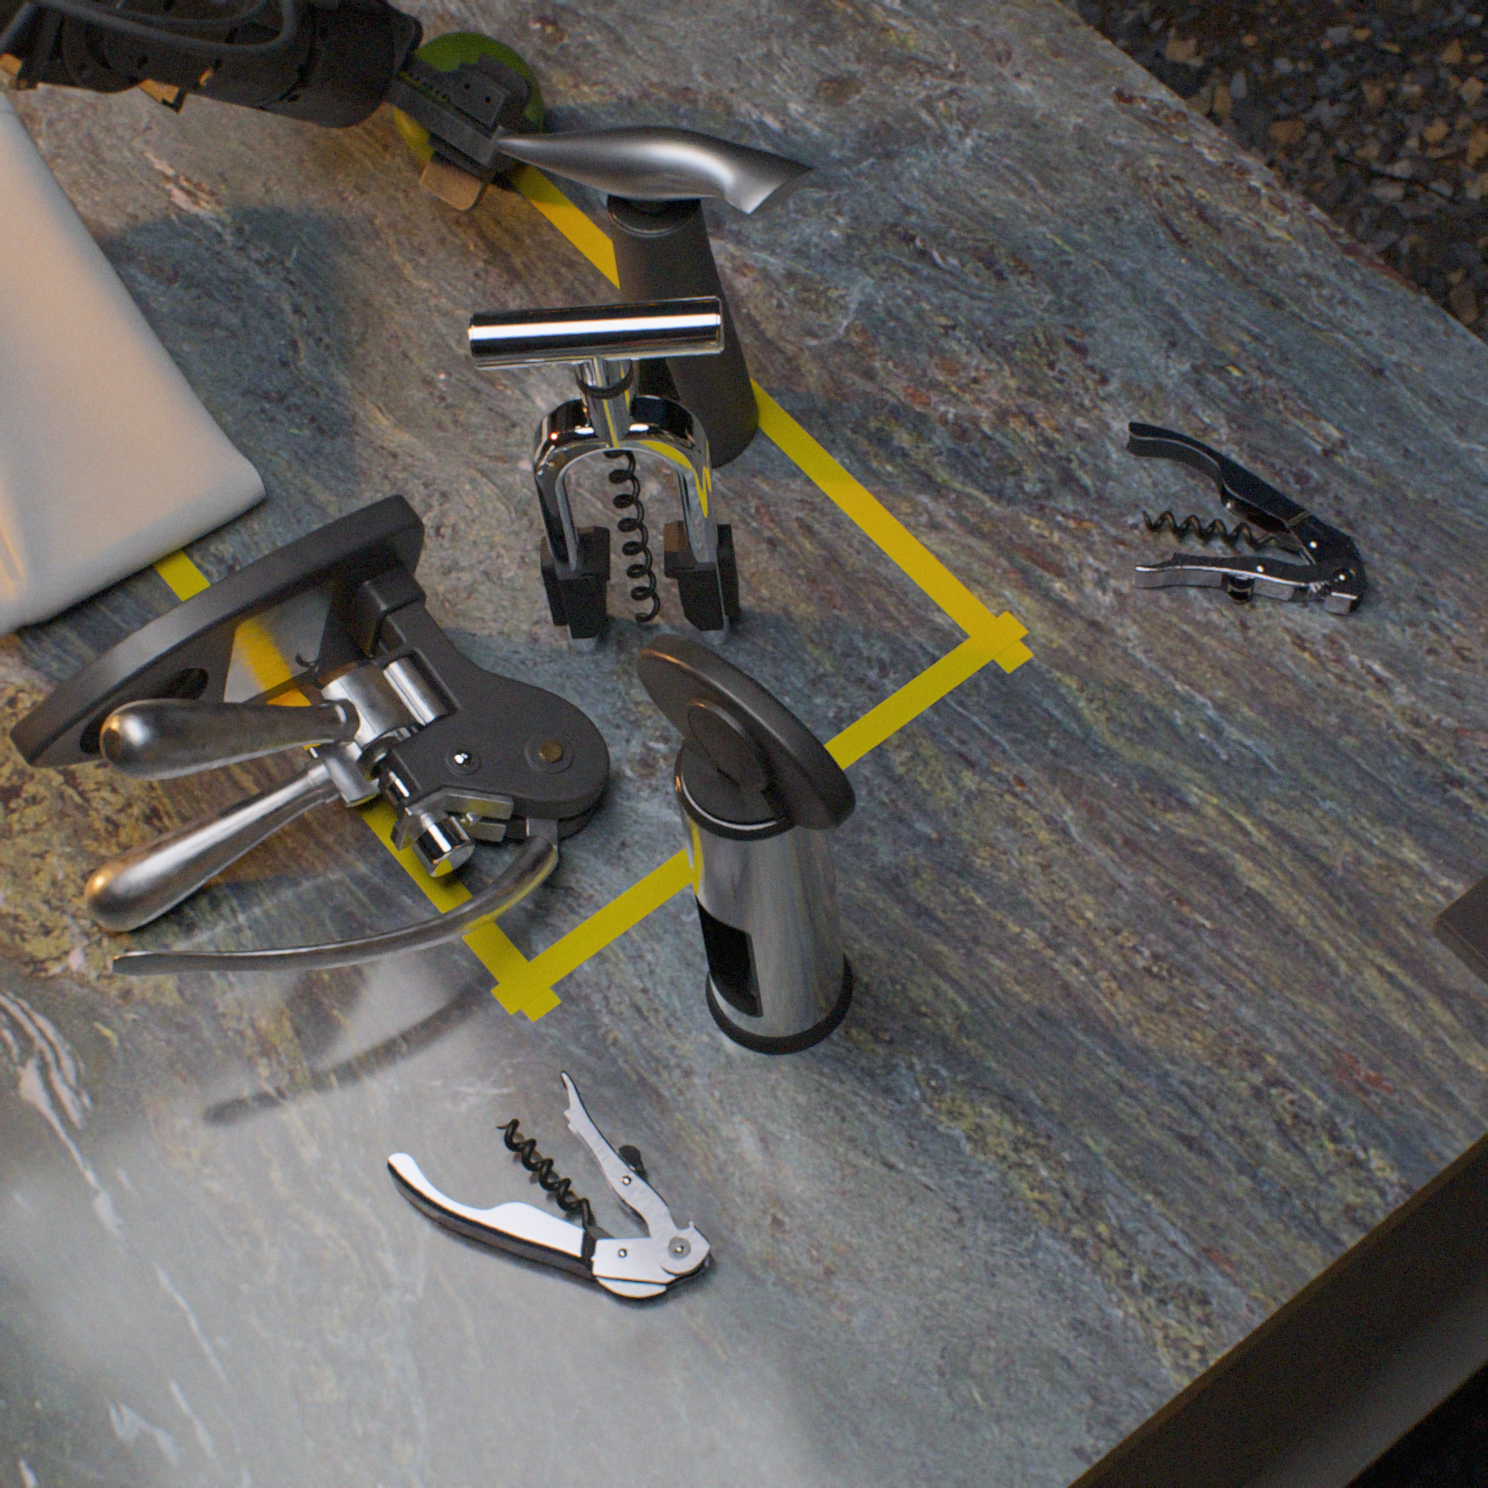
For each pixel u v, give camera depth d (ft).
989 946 3.408
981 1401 3.114
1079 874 3.450
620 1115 3.329
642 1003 3.404
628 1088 3.347
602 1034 3.387
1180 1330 3.139
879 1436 3.102
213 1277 3.261
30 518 3.715
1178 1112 3.276
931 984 3.388
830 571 3.715
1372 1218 3.190
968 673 3.614
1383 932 3.377
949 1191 3.247
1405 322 3.859
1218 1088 3.288
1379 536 3.677
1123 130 4.083
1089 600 3.659
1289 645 3.600
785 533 3.753
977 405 3.840
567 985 3.425
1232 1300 3.152
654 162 3.374
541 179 4.119
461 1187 3.297
